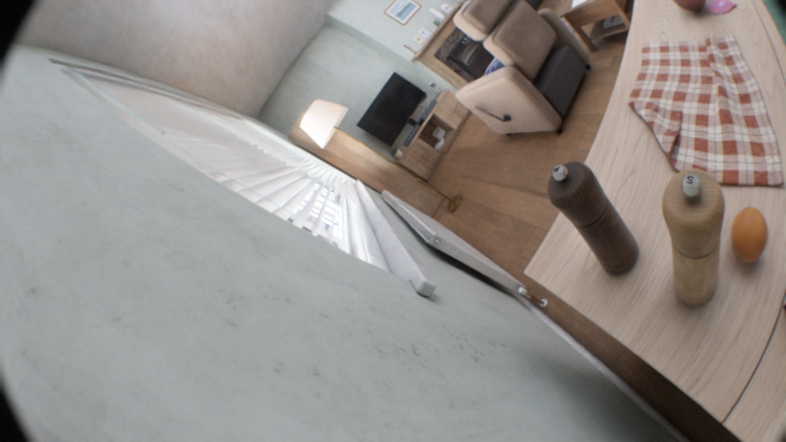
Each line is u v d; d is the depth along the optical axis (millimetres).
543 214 1317
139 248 119
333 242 937
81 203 84
